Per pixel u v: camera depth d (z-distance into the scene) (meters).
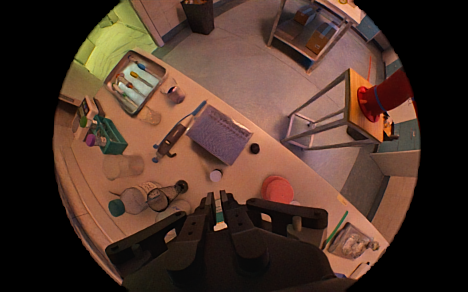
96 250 0.154
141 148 0.318
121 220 0.287
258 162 0.323
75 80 0.415
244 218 0.058
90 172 0.300
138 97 0.335
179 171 0.314
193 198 0.307
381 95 0.316
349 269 0.276
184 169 0.315
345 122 0.444
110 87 0.336
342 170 1.230
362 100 0.412
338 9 0.490
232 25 1.432
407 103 0.788
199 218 0.062
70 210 0.161
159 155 0.294
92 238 0.173
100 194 0.293
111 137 0.283
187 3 0.937
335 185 1.208
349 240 0.273
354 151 1.263
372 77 1.445
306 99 1.316
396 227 0.601
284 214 0.063
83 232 0.158
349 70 0.452
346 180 1.217
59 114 0.300
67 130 0.332
